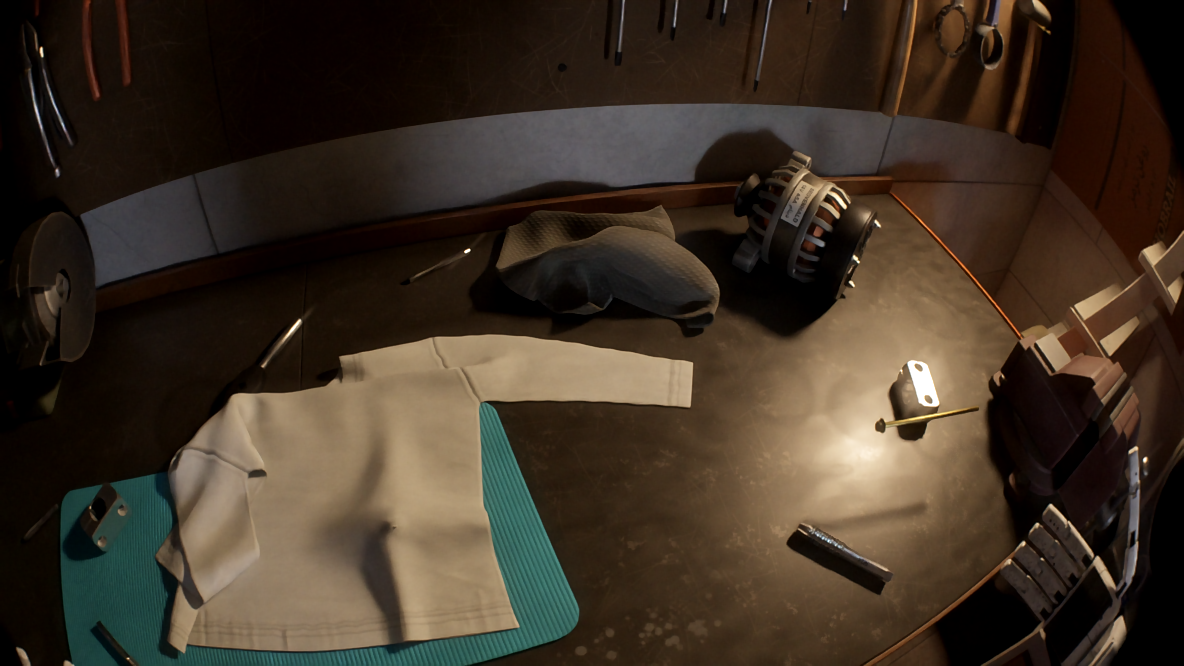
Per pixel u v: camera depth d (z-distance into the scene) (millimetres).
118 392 495
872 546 426
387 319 596
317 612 367
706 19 565
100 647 284
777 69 631
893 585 396
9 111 314
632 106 666
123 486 413
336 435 482
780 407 535
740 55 607
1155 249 491
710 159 751
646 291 634
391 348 550
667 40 575
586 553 428
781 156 778
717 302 602
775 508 457
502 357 555
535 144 669
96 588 328
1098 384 356
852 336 609
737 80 632
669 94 625
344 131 548
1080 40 679
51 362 410
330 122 535
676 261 594
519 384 541
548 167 696
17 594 269
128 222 544
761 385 554
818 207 591
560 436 505
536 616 386
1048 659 574
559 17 528
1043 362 451
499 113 589
